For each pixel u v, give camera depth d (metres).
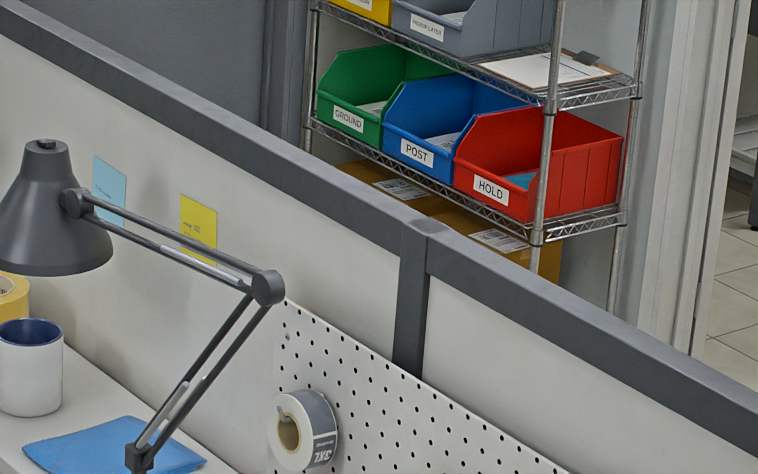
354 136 6.131
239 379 2.441
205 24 6.135
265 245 2.347
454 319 2.100
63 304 2.754
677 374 1.848
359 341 2.237
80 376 2.660
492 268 2.030
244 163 2.338
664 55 5.577
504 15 5.733
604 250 5.903
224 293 2.433
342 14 6.321
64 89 2.649
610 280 5.818
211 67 6.202
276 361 2.313
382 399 2.167
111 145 2.580
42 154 2.342
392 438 2.166
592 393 1.954
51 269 2.340
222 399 2.479
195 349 2.508
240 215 2.377
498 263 2.043
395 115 6.018
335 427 2.225
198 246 2.137
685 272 5.752
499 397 2.065
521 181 5.797
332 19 6.304
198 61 6.165
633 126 5.646
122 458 2.448
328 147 6.466
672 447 1.880
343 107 6.148
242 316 2.411
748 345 6.200
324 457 2.230
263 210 2.338
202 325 2.485
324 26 6.294
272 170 2.297
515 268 2.034
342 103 6.128
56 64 2.640
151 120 2.494
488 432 2.037
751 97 7.618
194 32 6.121
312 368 2.260
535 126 5.920
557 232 6.049
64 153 2.355
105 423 2.530
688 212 5.692
